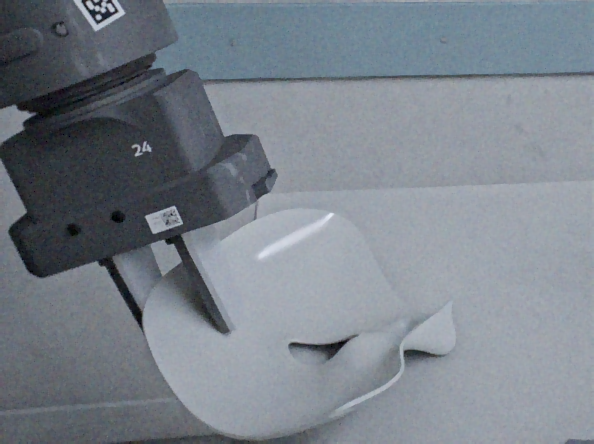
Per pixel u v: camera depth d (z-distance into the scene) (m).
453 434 0.301
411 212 0.527
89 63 0.284
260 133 1.426
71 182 0.310
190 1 1.349
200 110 0.327
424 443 0.296
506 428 0.305
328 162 1.459
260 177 0.324
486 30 1.423
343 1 1.388
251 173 0.319
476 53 1.431
